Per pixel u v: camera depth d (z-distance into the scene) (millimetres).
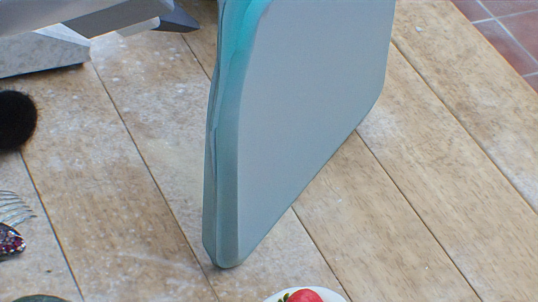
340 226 884
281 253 860
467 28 1082
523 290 847
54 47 974
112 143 937
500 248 877
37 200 885
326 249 865
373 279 846
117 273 836
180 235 867
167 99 981
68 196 890
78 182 902
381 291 838
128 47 1030
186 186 906
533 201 917
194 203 892
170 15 665
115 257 847
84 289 823
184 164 924
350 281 844
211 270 843
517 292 846
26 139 914
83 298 818
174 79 1001
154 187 903
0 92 913
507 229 892
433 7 1104
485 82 1024
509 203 913
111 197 892
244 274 842
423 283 847
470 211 904
